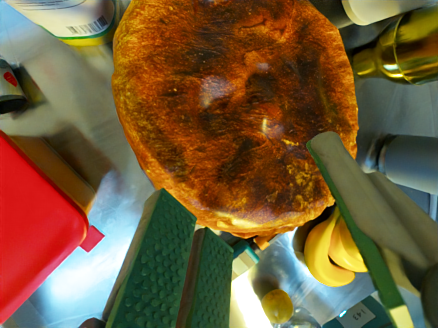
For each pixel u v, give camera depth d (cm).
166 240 9.7
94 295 28.8
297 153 18.2
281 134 17.5
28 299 26.9
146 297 7.4
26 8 13.0
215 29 16.2
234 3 16.3
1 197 16.4
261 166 16.9
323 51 18.4
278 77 17.3
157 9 13.9
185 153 14.9
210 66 15.3
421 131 35.1
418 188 27.9
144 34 13.8
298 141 18.0
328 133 8.6
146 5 13.6
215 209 15.3
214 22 16.4
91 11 15.6
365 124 32.1
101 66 23.8
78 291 28.2
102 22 18.2
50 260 18.0
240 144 16.4
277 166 17.6
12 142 16.3
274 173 17.4
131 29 13.6
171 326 7.6
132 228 28.1
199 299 9.4
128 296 7.0
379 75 26.3
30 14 14.0
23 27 21.1
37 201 17.1
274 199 17.0
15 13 20.5
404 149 28.8
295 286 35.4
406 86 32.6
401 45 20.5
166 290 8.3
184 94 14.9
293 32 17.6
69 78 23.3
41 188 16.8
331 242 31.7
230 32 16.3
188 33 15.0
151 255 8.6
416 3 19.8
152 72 14.0
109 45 23.5
